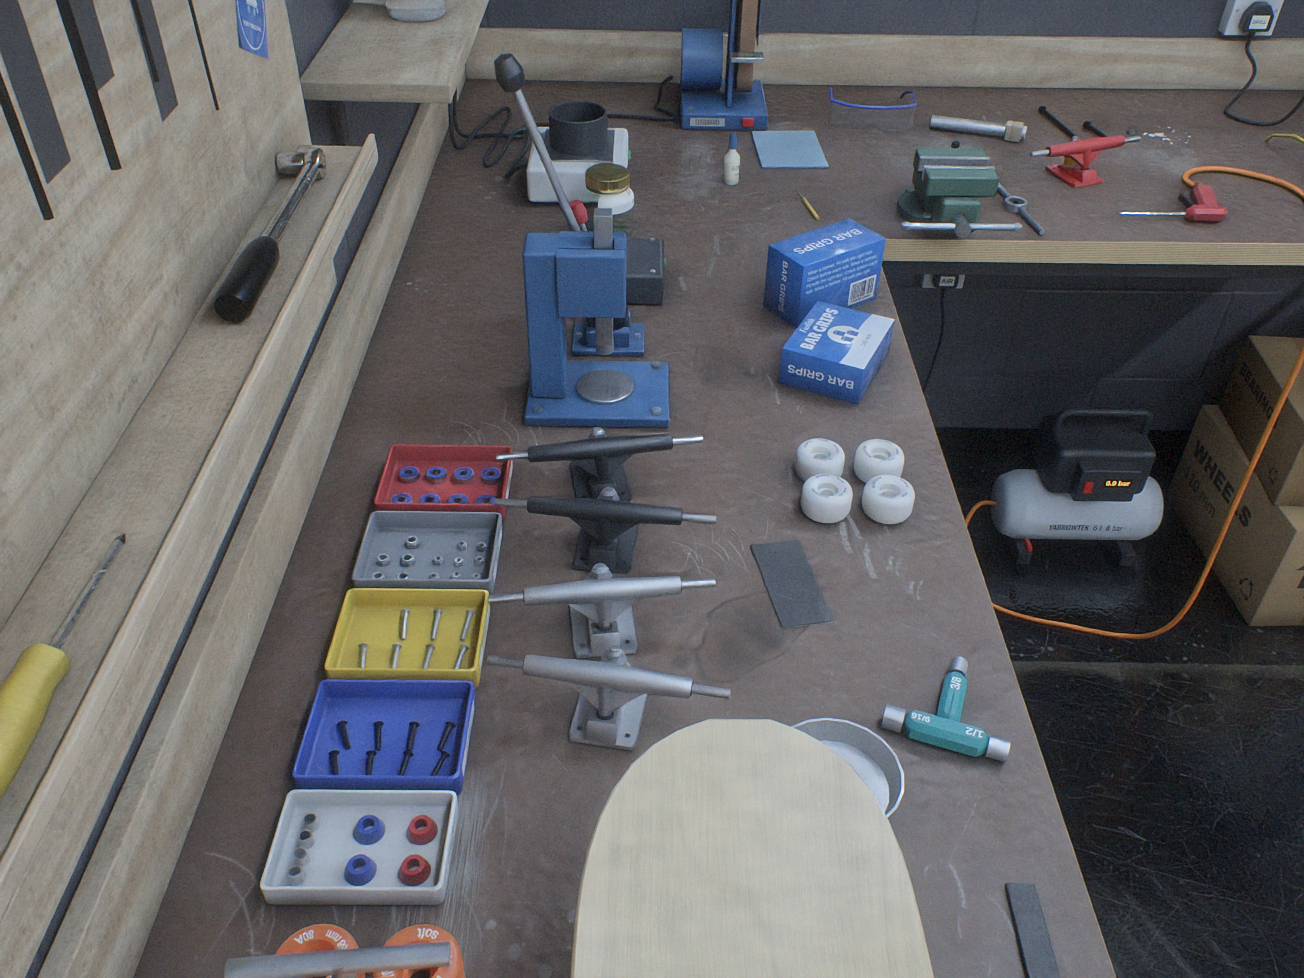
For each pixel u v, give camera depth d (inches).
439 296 59.41
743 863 26.75
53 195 25.64
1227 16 81.66
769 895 26.36
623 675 36.07
